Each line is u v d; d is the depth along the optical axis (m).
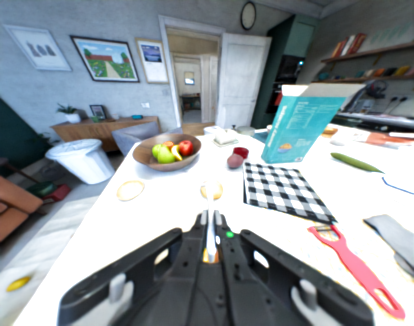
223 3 1.612
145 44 1.593
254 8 1.734
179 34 2.767
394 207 0.290
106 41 1.461
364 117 1.453
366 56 1.657
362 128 1.499
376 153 0.556
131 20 1.441
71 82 1.585
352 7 1.722
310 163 0.470
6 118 1.484
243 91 2.304
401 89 1.459
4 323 0.599
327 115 0.351
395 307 0.152
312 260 0.196
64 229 1.003
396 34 1.434
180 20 1.559
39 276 0.750
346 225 0.249
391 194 0.331
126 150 1.318
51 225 1.031
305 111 0.335
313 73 2.320
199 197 0.314
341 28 1.861
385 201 0.305
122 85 1.776
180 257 0.052
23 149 1.593
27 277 0.727
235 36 1.777
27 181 1.524
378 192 0.337
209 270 0.052
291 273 0.051
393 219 0.250
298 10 1.925
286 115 0.346
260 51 1.951
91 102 1.775
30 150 1.665
